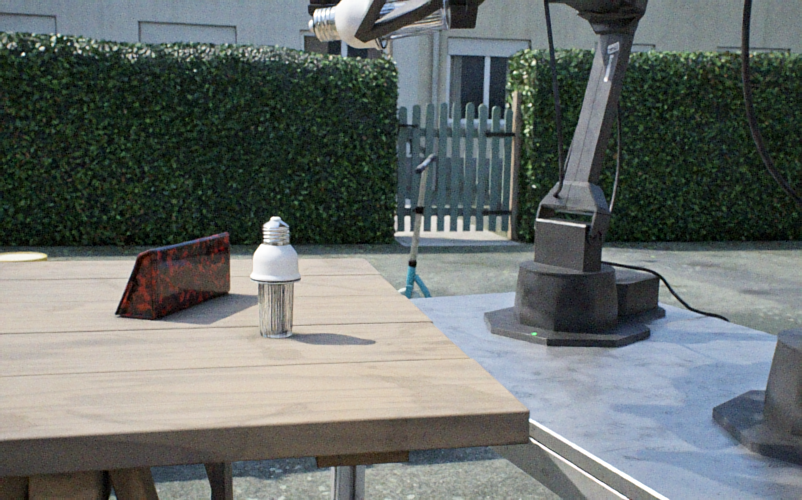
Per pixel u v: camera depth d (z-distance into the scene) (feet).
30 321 2.942
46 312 3.082
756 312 15.491
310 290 3.595
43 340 2.701
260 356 2.562
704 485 2.143
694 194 24.850
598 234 3.602
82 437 1.908
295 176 22.370
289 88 22.035
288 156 22.317
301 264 4.248
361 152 22.594
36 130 20.989
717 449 2.387
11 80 20.693
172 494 7.433
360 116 22.455
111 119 21.295
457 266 19.870
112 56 21.193
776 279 19.033
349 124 22.424
